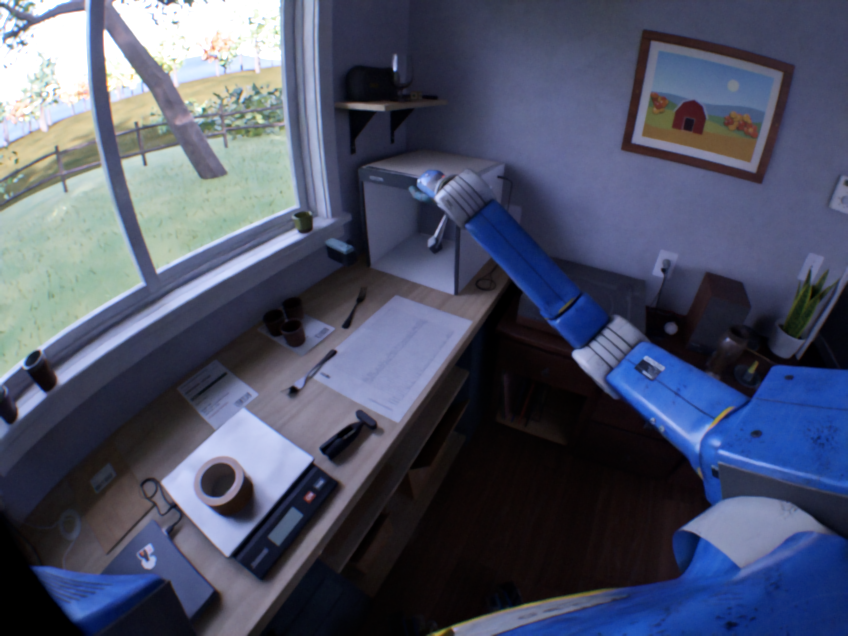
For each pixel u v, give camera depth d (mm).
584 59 1072
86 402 431
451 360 919
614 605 124
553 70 1125
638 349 402
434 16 1172
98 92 399
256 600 335
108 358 472
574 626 97
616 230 1302
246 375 758
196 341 738
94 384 450
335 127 1060
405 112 1290
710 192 1107
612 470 1467
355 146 1179
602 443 1262
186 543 371
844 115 804
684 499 1312
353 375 825
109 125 448
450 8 1139
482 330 1270
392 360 889
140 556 290
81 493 324
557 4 1015
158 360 629
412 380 838
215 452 525
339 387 784
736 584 81
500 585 930
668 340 1178
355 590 704
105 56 383
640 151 1123
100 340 486
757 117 932
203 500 401
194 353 735
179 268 724
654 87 1022
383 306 1089
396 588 934
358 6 957
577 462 1504
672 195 1165
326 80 938
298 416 690
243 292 860
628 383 363
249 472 512
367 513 749
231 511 427
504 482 1393
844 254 978
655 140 1098
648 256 1298
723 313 1017
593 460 1332
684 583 128
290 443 590
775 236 1072
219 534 390
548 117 1208
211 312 775
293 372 800
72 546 209
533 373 1216
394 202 1352
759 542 114
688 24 899
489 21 1118
